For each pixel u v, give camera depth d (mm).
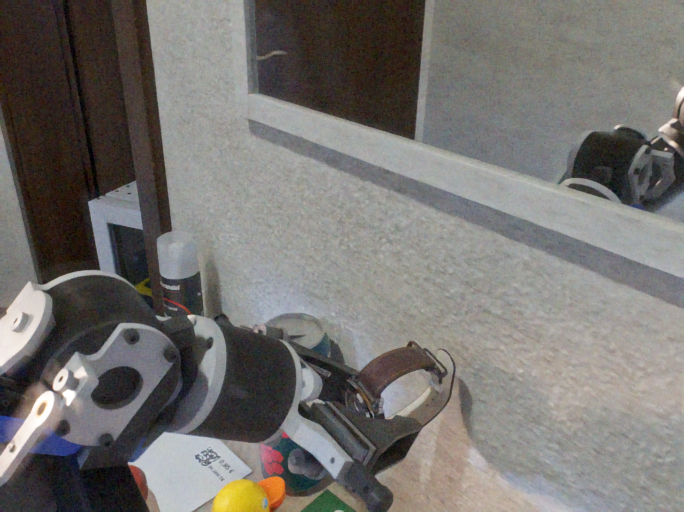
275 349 295
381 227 438
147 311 247
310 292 543
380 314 468
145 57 668
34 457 259
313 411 302
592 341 323
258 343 288
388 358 364
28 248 1706
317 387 293
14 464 203
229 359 266
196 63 596
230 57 541
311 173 490
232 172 598
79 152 1517
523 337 361
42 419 204
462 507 453
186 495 539
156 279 829
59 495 256
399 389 475
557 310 336
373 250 453
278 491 456
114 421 236
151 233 793
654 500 320
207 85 590
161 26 635
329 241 496
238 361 270
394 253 434
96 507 232
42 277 1577
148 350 232
